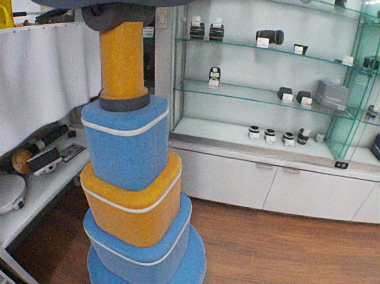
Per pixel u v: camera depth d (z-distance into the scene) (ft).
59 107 2.014
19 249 2.881
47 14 2.003
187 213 2.332
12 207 1.866
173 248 2.061
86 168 1.871
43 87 1.786
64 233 3.387
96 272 2.348
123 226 1.770
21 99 1.590
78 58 2.150
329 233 3.593
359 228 3.613
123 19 1.166
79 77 2.261
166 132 1.840
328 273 2.829
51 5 0.990
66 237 3.320
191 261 2.632
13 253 2.780
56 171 2.560
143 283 2.129
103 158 1.602
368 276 2.620
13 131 1.494
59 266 2.798
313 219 3.955
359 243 3.278
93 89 2.672
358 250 3.140
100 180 1.745
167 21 2.732
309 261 3.091
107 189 1.657
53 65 1.784
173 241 2.008
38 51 1.612
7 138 1.440
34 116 1.795
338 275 2.762
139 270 1.926
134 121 1.384
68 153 2.931
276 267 3.051
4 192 1.935
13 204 1.854
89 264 2.473
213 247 3.443
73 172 2.583
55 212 3.783
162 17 2.681
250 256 3.271
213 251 3.370
